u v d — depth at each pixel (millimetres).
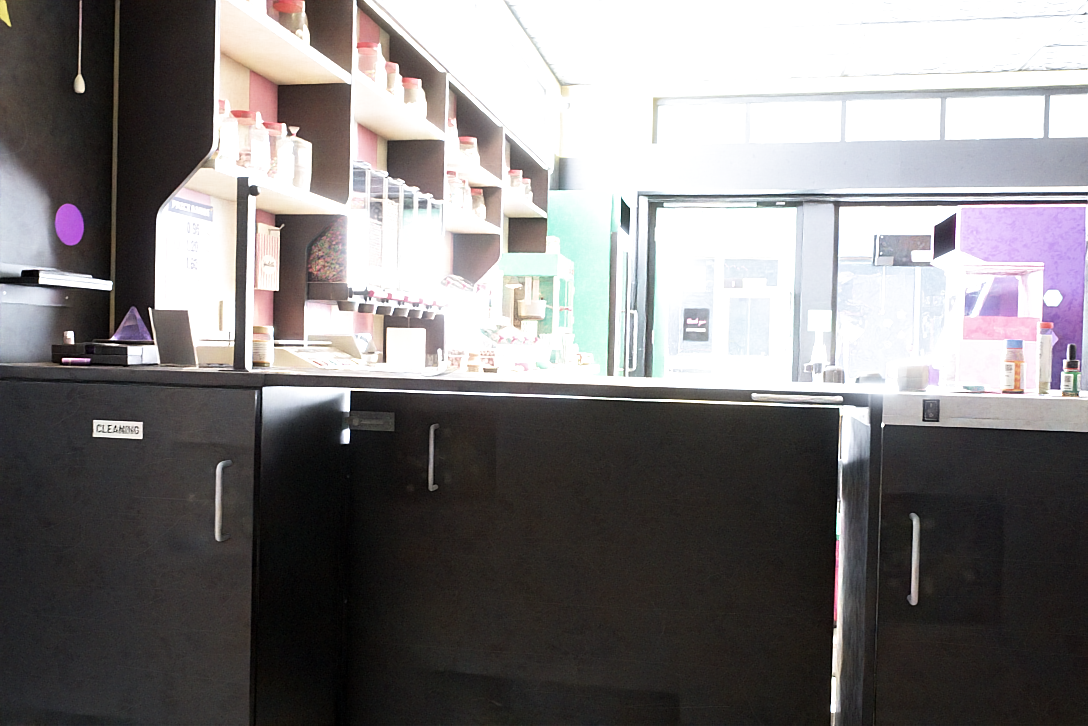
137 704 1738
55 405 1766
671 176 7079
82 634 1759
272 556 1756
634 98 7428
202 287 2582
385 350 3896
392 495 2055
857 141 6812
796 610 1887
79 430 1756
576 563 1975
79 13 2100
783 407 1888
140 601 1734
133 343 1942
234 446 1694
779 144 6921
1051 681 1452
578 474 1972
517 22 6071
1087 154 6512
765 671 1900
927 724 1489
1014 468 1460
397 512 2053
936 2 5586
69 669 1766
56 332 2057
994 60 6640
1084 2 5509
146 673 1734
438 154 3842
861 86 7089
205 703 1710
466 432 2020
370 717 2070
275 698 1783
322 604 1976
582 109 7511
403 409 2048
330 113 2931
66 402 1761
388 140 3883
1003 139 6618
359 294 2957
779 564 1893
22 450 1781
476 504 2017
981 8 5654
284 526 1800
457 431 2024
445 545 2032
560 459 1980
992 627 1468
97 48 2161
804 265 7184
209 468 1704
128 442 1736
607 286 5921
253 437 1686
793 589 1888
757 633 1903
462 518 2024
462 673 2027
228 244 2708
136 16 2202
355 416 2064
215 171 2228
